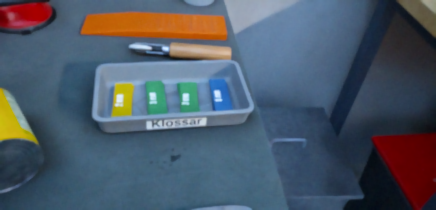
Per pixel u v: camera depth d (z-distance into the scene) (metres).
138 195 0.424
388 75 1.292
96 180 0.433
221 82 0.571
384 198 1.134
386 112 1.425
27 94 0.530
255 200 0.433
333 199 0.938
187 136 0.499
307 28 1.114
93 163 0.451
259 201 0.433
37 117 0.499
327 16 1.095
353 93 1.211
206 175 0.454
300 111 1.158
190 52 0.613
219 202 0.427
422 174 1.065
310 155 1.025
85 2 0.745
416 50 1.231
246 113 0.498
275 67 1.201
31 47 0.615
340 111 1.262
